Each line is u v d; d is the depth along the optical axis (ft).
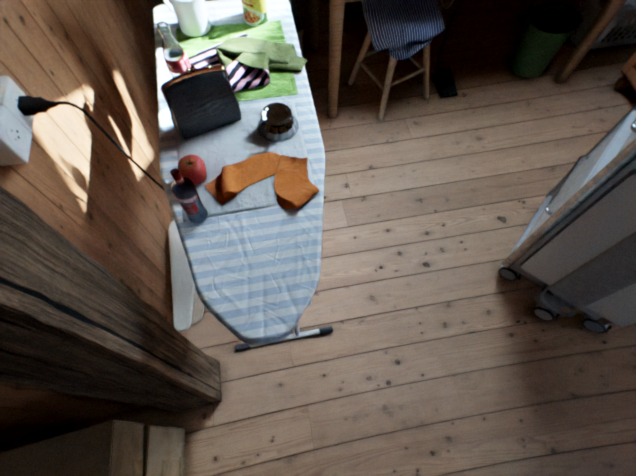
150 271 4.786
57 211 3.094
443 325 5.393
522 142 6.896
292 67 3.439
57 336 1.966
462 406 4.943
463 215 6.206
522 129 7.030
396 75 7.613
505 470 4.668
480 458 4.708
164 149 3.051
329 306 5.478
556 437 4.837
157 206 5.470
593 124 7.088
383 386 5.020
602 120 7.129
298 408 4.887
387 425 4.824
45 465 3.081
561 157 6.755
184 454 4.647
